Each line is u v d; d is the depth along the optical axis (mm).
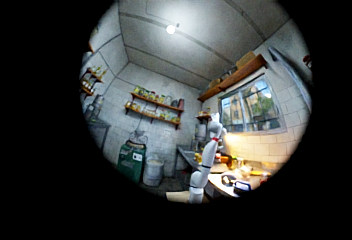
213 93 1875
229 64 1572
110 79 1256
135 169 571
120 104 1271
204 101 2374
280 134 438
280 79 631
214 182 335
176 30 1094
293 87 460
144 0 621
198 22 957
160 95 1907
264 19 664
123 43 1273
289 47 530
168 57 1635
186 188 605
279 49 679
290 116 415
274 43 760
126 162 540
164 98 1924
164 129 1538
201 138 1337
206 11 802
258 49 1061
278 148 382
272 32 765
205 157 368
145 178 600
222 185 288
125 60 1634
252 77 1066
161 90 1989
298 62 421
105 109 1007
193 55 1520
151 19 914
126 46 1368
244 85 1225
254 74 1043
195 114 2132
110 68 1157
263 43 968
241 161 539
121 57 1420
